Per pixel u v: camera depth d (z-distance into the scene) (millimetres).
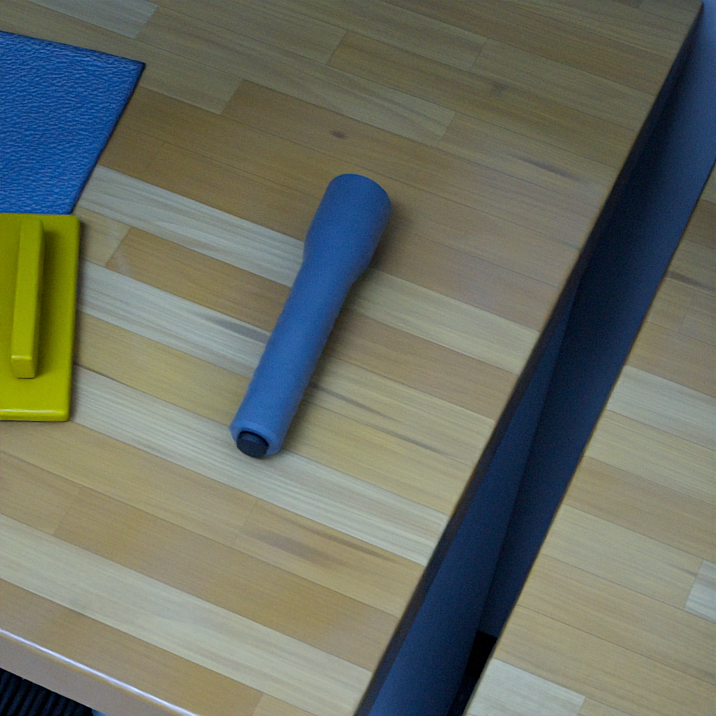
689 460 621
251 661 575
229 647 577
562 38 727
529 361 645
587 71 718
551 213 678
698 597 593
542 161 692
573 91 712
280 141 692
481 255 666
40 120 690
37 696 1325
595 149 696
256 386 603
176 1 730
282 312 622
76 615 582
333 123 698
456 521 627
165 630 580
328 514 605
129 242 664
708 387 638
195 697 568
